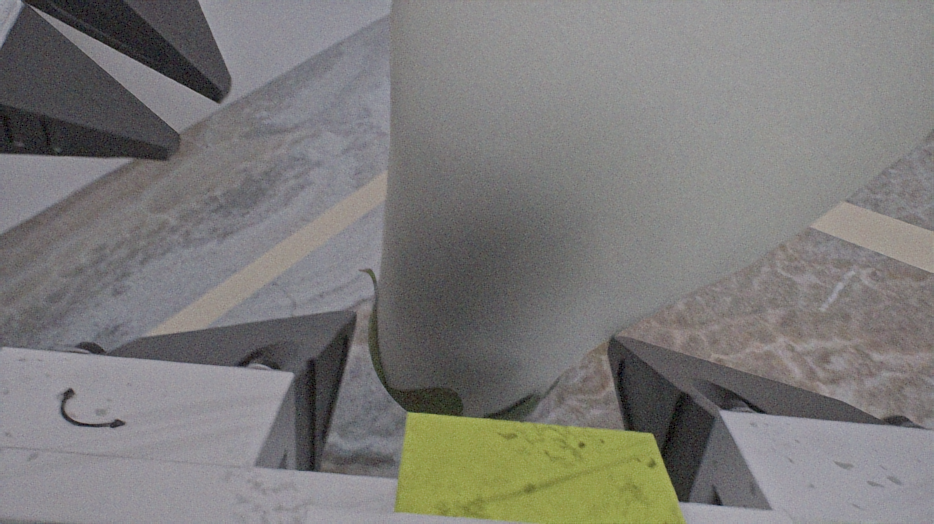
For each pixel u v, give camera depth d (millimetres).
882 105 63
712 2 58
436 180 92
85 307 572
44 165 698
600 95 65
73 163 715
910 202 450
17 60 114
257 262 563
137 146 127
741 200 72
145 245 621
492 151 78
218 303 535
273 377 94
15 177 684
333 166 648
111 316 555
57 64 118
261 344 117
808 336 392
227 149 722
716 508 78
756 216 75
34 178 696
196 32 138
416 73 83
